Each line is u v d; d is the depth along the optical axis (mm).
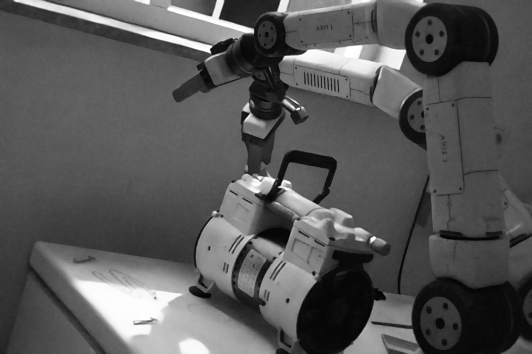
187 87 2026
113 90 2377
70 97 2334
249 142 2285
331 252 1967
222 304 2191
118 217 2476
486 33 1609
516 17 2864
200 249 2177
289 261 2024
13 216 2352
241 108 2545
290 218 2046
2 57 2235
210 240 2161
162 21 2495
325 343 2022
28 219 2371
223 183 2583
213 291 2189
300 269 2000
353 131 2719
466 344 1565
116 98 2386
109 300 1999
